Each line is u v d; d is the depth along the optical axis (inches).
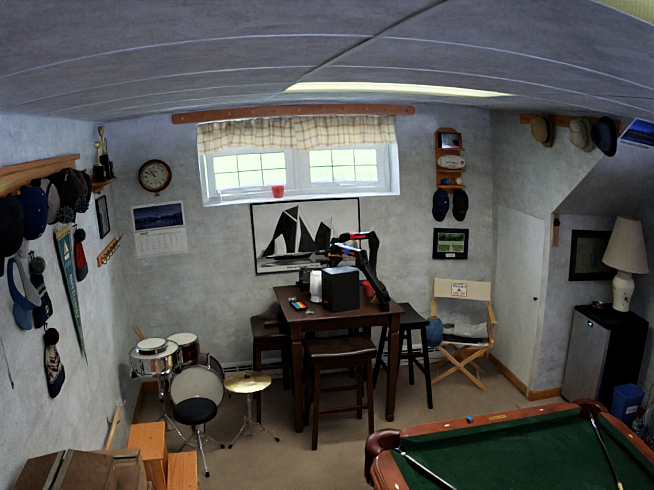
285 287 163.00
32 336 81.51
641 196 109.94
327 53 50.90
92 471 63.85
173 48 42.84
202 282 170.67
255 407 167.30
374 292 145.01
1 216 62.45
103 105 91.22
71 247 105.58
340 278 134.95
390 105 146.29
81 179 98.20
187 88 81.37
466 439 86.68
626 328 118.18
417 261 168.42
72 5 23.82
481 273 170.04
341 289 136.23
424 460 83.18
